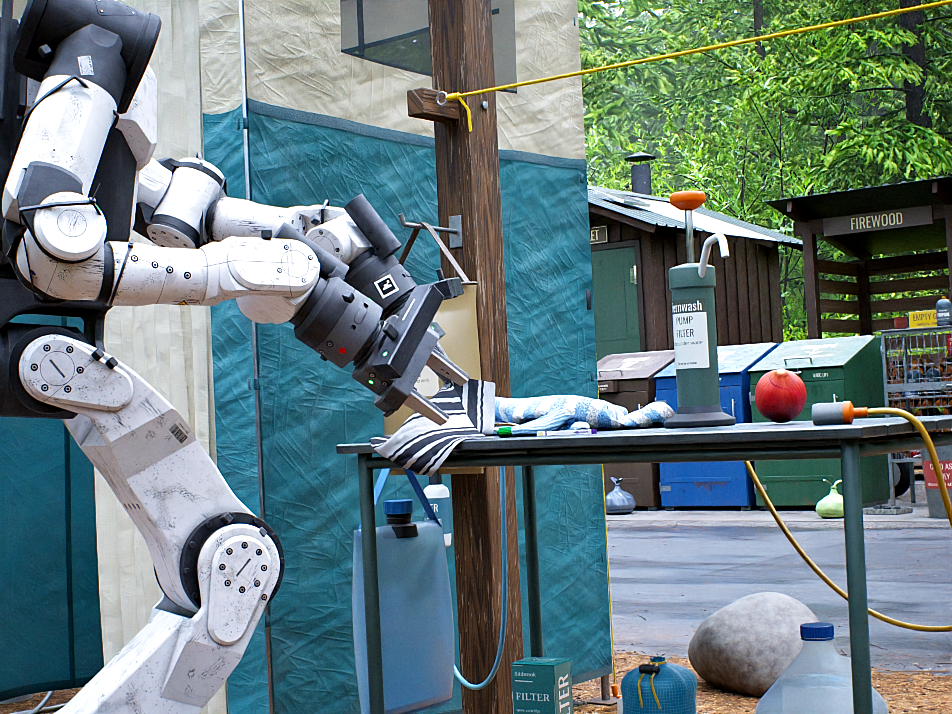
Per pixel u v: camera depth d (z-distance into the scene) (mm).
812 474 9436
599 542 3705
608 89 24314
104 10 1716
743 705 3564
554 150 3670
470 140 2802
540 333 3575
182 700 1928
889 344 13284
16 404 1853
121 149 1864
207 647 1913
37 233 1580
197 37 2974
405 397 1762
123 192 1884
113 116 1712
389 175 3186
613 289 12377
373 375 1760
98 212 1612
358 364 1776
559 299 3650
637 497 10246
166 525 1933
